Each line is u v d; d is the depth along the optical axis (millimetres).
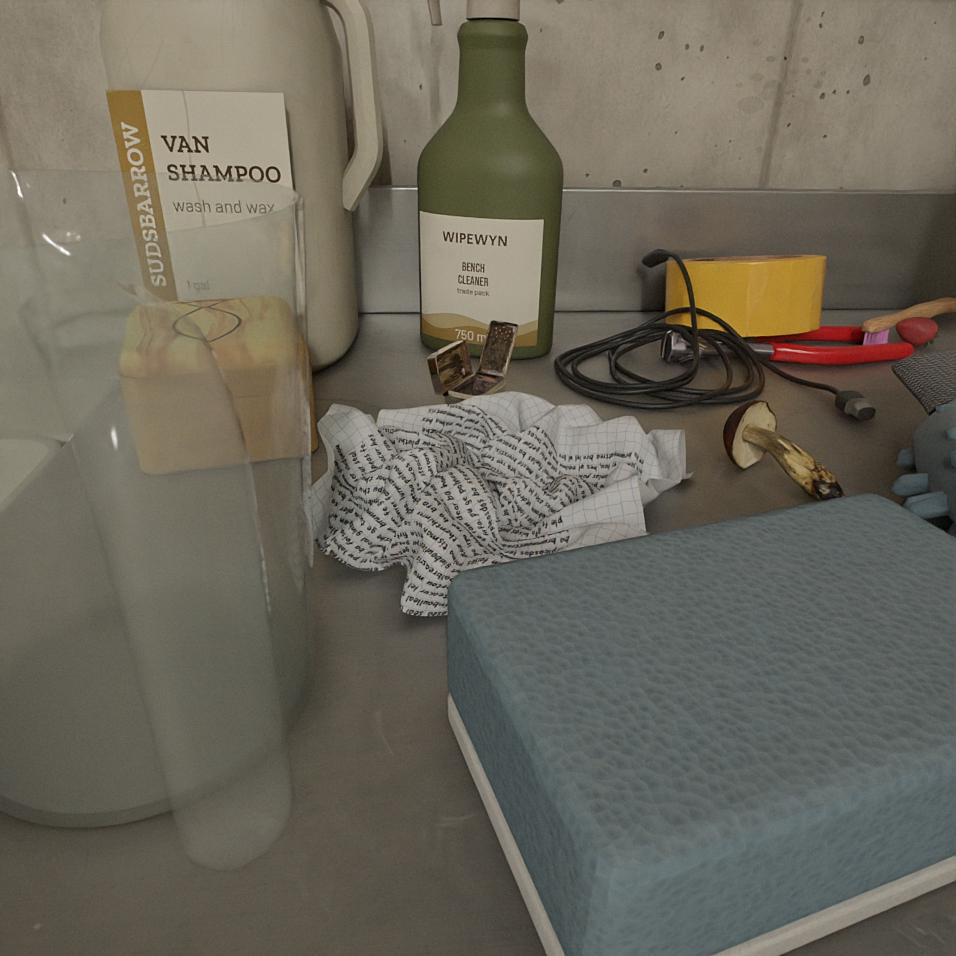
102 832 185
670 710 156
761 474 368
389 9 538
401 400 445
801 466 345
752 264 497
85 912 167
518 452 340
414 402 443
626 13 555
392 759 207
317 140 425
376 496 285
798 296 506
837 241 625
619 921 130
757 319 508
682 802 136
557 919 149
